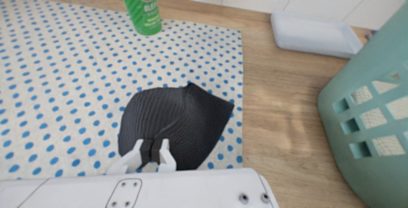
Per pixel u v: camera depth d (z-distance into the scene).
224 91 0.268
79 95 0.233
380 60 0.167
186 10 0.396
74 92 0.236
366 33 0.431
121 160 0.118
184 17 0.377
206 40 0.335
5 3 0.329
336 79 0.240
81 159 0.189
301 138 0.240
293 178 0.208
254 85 0.287
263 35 0.373
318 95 0.291
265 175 0.206
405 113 0.250
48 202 0.079
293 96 0.283
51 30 0.298
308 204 0.193
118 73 0.264
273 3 0.412
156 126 0.158
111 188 0.089
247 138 0.230
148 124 0.158
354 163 0.193
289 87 0.293
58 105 0.222
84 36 0.300
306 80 0.308
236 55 0.317
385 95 0.160
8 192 0.082
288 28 0.394
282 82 0.298
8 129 0.198
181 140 0.169
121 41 0.304
